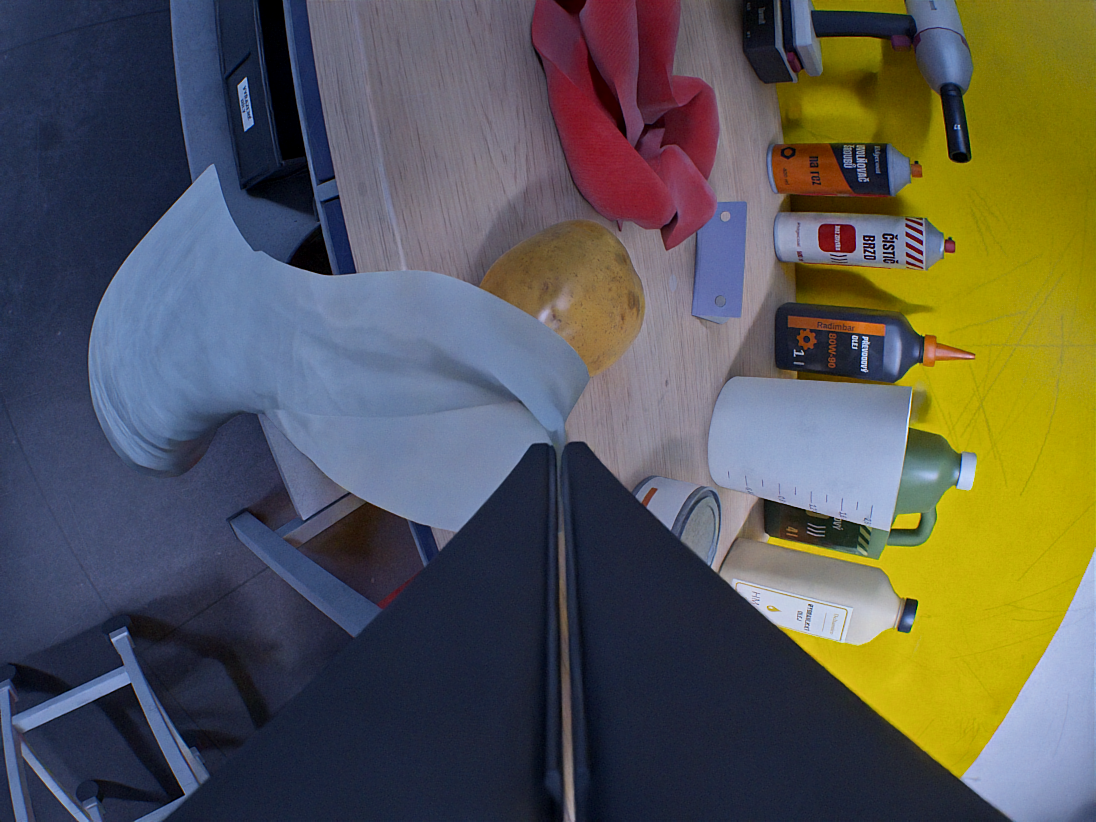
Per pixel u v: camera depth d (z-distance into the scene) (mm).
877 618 501
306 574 787
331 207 345
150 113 708
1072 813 626
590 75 297
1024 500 626
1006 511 653
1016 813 757
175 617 882
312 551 1147
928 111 521
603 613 56
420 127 221
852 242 573
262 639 1050
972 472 537
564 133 281
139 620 815
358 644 51
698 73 431
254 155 681
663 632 52
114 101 641
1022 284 531
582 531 74
